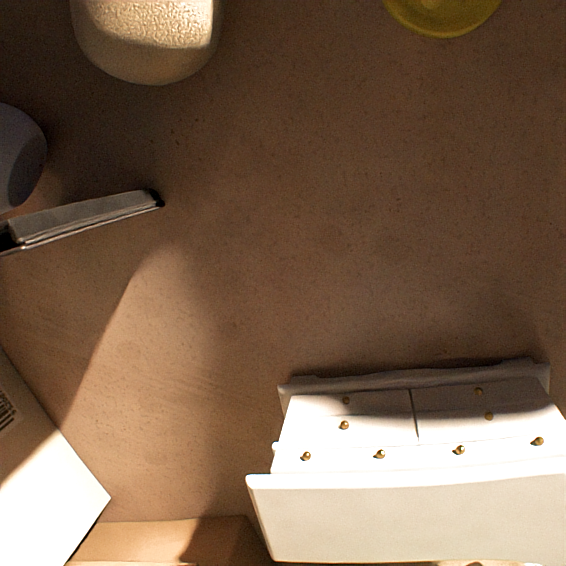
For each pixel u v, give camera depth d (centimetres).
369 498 13.0
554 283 16.4
